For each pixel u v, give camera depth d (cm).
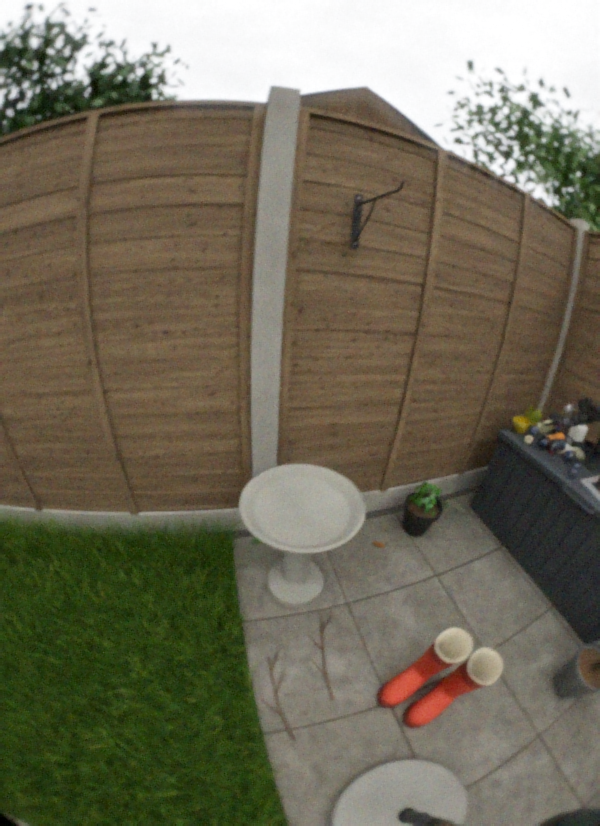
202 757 39.6
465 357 128.4
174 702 57.4
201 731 50.4
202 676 69.4
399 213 92.9
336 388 118.0
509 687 60.5
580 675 43.9
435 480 160.6
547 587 95.5
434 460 153.7
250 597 104.2
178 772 34.5
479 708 56.0
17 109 112.1
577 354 133.6
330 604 104.0
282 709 62.5
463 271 109.1
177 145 65.4
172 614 87.4
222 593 100.7
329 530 85.6
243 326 96.6
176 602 95.5
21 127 126.4
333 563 124.0
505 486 132.1
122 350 89.6
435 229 96.8
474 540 135.0
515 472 126.2
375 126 74.4
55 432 93.3
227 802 26.3
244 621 93.7
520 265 112.8
